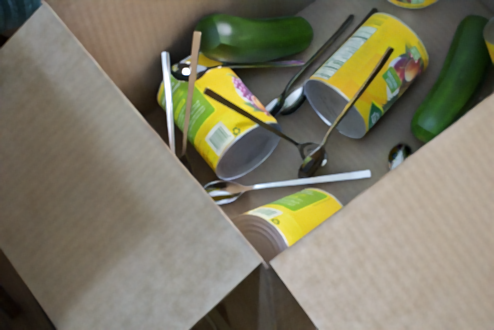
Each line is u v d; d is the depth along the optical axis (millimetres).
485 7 1090
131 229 743
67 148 778
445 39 1074
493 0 1071
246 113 944
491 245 726
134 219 744
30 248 769
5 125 804
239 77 1067
